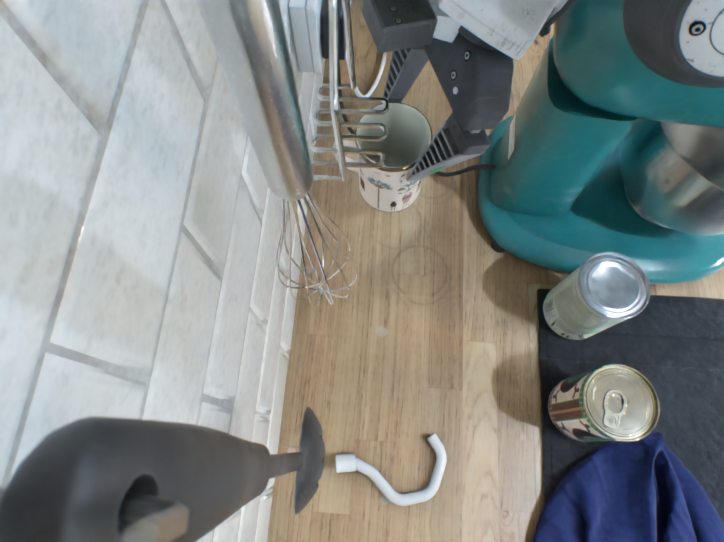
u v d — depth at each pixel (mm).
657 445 540
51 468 62
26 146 132
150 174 206
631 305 513
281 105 158
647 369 602
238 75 143
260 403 452
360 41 773
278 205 473
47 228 143
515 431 581
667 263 615
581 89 426
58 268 149
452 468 567
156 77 206
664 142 495
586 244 621
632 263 530
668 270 614
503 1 300
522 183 580
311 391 595
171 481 82
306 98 596
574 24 380
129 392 199
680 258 616
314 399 592
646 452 544
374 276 644
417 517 550
